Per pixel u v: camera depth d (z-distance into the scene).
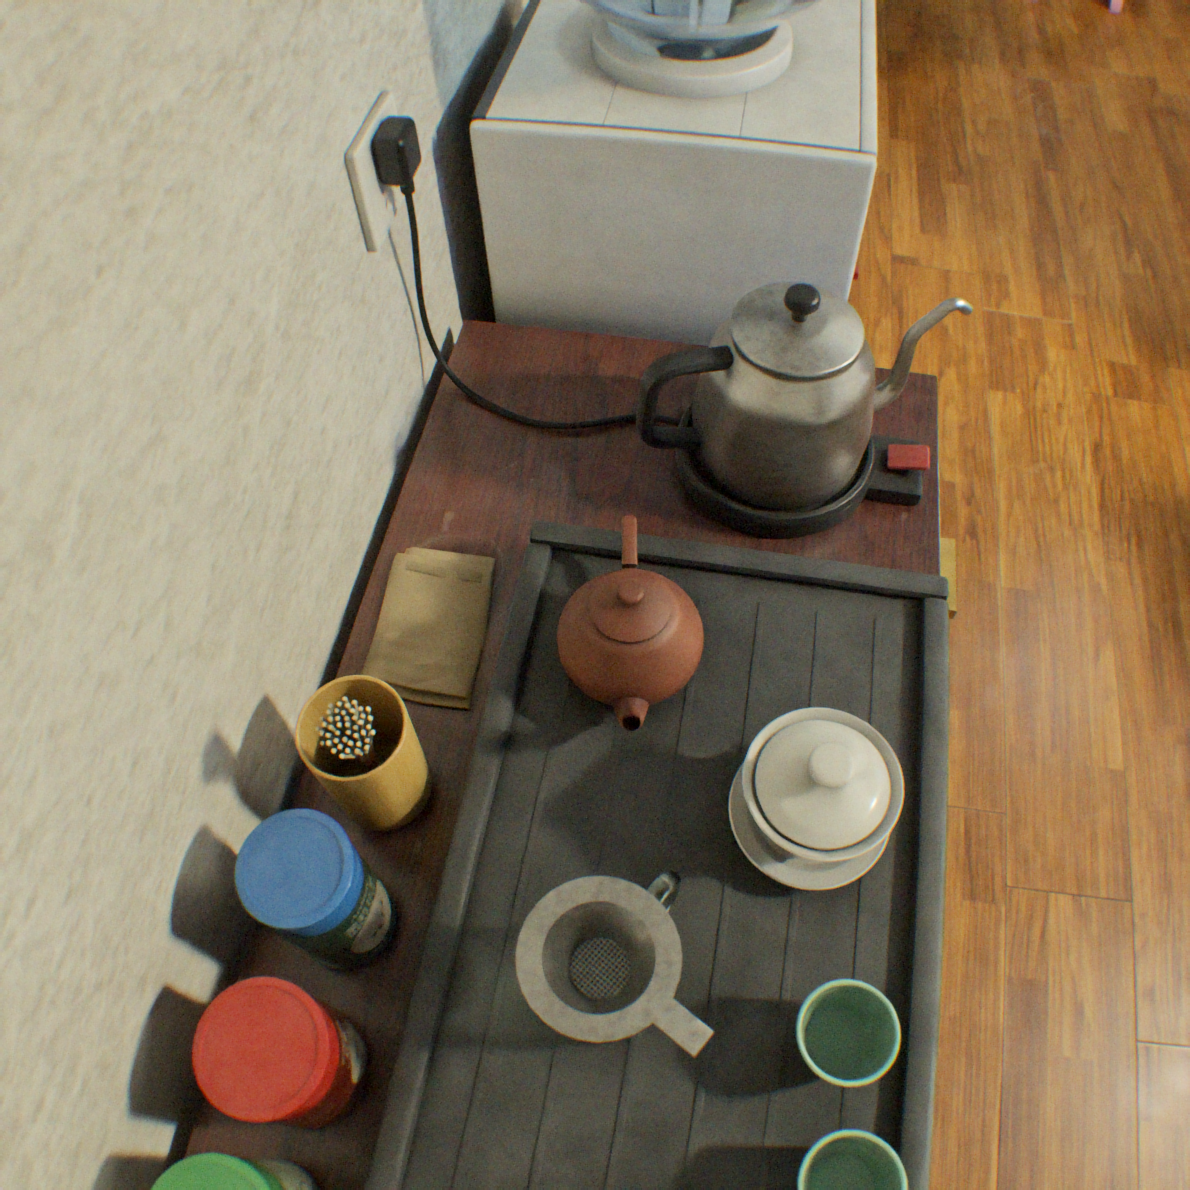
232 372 0.535
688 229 0.814
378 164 0.657
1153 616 1.587
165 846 0.529
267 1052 0.490
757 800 0.567
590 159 0.772
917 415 0.836
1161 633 1.569
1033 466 1.761
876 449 0.795
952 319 1.967
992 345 1.926
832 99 0.772
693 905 0.594
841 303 0.695
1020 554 1.661
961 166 2.250
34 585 0.392
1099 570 1.638
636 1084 0.540
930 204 2.171
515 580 0.760
